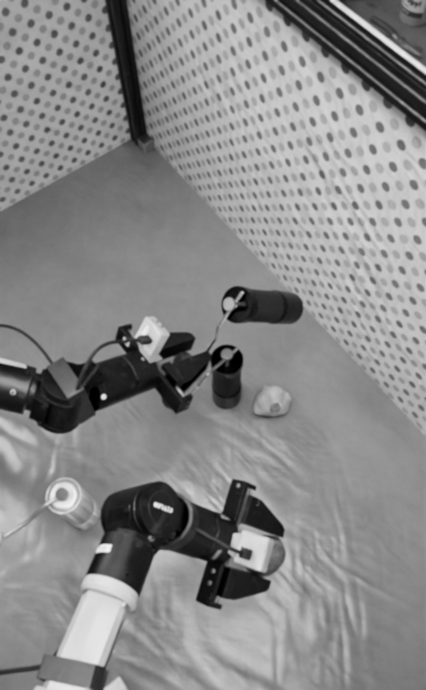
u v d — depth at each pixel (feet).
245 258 3.967
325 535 3.183
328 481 3.309
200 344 3.690
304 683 2.883
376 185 2.516
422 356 2.971
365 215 2.700
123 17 3.533
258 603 3.041
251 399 3.527
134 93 4.038
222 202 3.942
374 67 2.018
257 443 3.409
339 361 3.629
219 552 2.222
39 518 3.239
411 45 4.209
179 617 3.016
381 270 2.842
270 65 2.660
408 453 3.374
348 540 3.171
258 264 3.945
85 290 3.871
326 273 3.308
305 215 3.142
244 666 2.918
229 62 2.923
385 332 3.138
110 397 2.375
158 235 4.057
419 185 2.300
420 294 2.692
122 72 3.856
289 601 3.043
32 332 3.740
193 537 2.130
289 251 3.532
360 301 3.172
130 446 3.409
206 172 3.884
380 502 3.256
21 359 3.658
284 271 3.746
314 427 3.447
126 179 4.275
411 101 1.996
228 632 2.984
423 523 3.205
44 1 3.251
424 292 2.659
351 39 2.053
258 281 3.887
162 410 3.503
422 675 2.893
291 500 3.266
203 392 3.550
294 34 2.410
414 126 2.151
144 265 3.951
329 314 3.563
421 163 2.225
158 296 3.845
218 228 4.077
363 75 2.082
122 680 2.876
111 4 3.427
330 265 3.221
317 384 3.565
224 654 2.941
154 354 2.430
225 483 3.311
